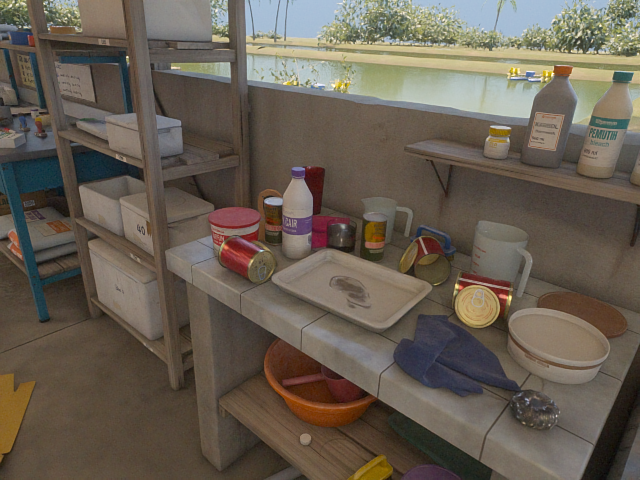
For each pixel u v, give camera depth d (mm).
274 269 1193
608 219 1065
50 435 1694
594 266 1113
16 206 2077
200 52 1544
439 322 957
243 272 1098
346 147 1518
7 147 2074
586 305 1074
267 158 1796
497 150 1063
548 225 1157
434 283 1147
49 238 2383
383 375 836
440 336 894
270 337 1555
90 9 1578
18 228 2110
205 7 1571
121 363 2067
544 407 733
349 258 1209
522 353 858
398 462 1254
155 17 1463
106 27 1534
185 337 2047
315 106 1558
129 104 2298
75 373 1998
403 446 1304
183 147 1791
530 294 1125
